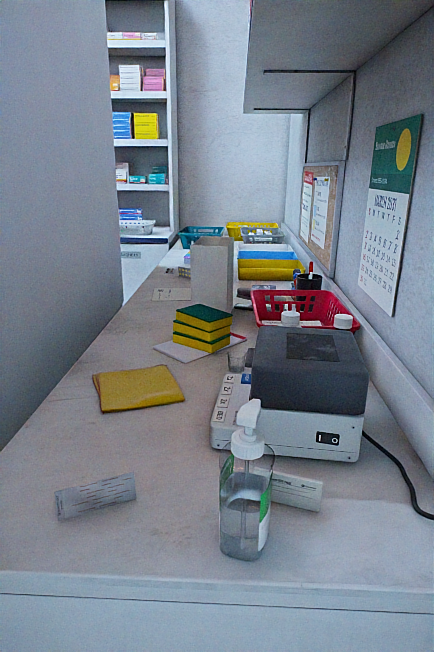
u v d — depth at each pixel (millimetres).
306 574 437
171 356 935
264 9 658
